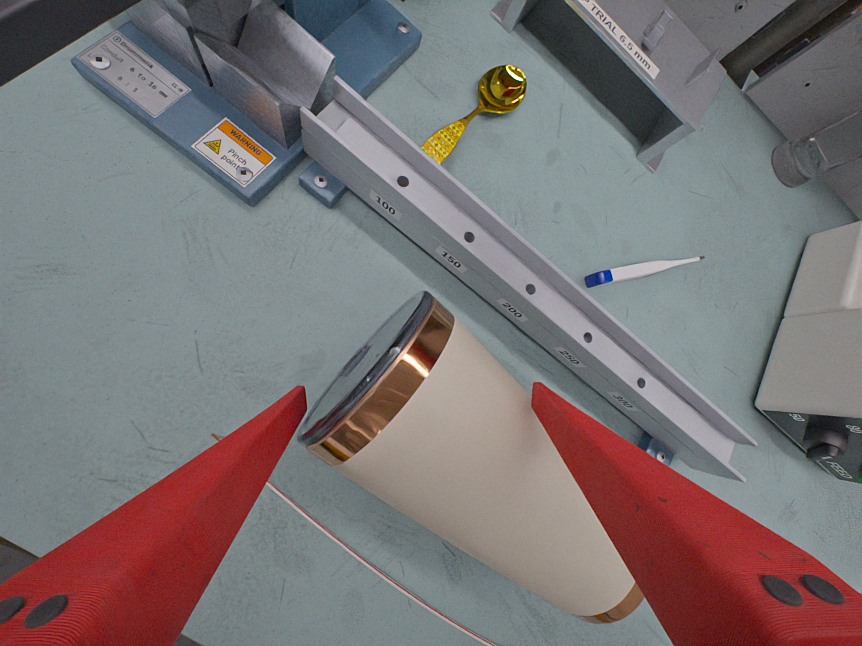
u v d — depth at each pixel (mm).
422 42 245
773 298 318
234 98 180
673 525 66
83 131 176
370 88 219
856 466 267
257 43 176
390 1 242
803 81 316
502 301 205
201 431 172
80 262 168
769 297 316
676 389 223
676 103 248
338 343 198
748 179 333
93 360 163
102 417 161
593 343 212
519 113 261
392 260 215
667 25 258
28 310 159
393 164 190
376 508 191
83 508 155
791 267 333
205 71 176
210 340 179
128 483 161
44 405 156
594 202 270
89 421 160
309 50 172
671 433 218
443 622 192
